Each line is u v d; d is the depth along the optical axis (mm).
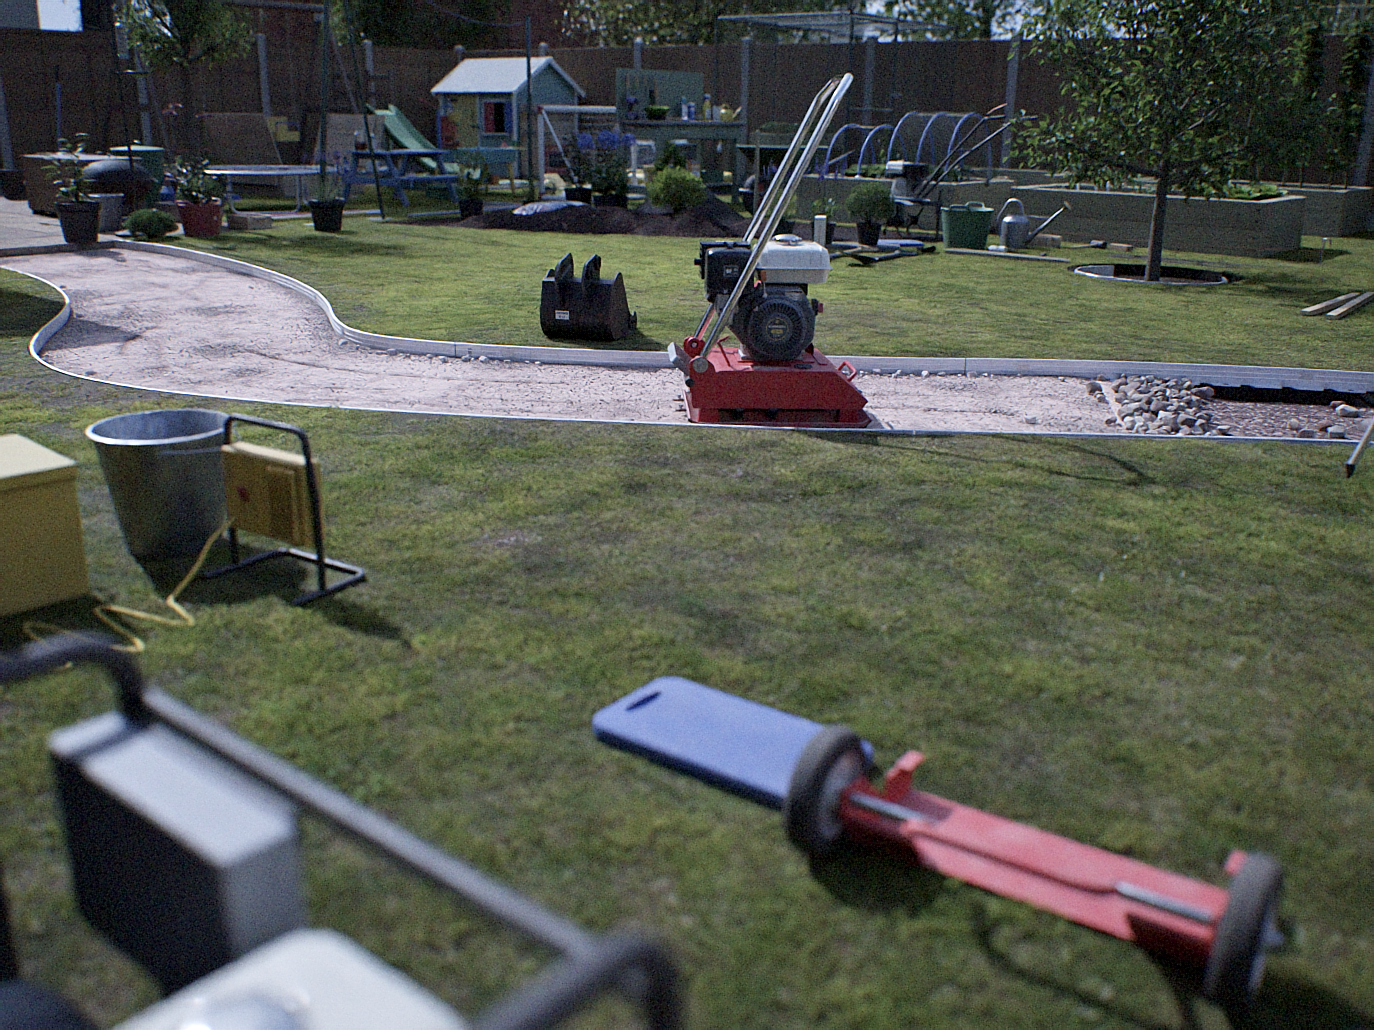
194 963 918
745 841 1635
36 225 9853
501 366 4930
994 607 2435
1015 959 1412
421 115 19086
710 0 18454
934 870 1576
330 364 4910
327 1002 754
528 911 777
